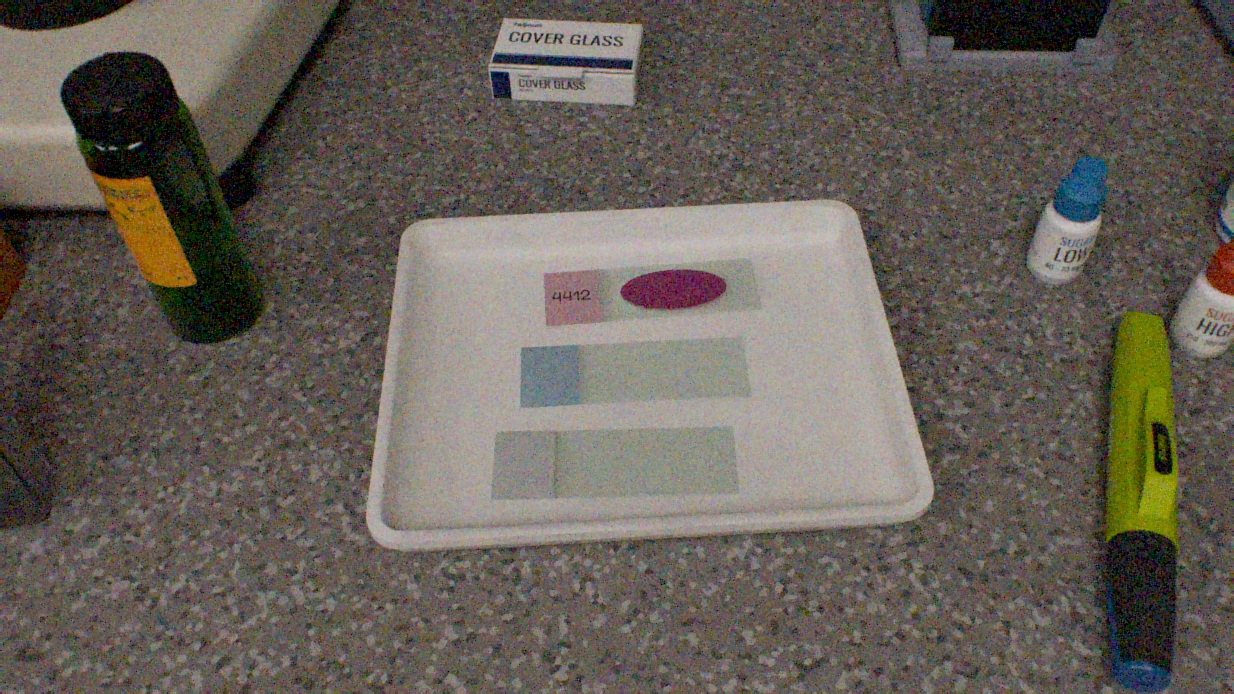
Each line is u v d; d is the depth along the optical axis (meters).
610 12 0.511
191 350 0.376
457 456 0.342
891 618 0.306
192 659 0.301
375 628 0.306
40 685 0.297
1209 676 0.293
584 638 0.303
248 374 0.369
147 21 0.423
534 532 0.308
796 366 0.364
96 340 0.380
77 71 0.317
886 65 0.479
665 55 0.487
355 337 0.379
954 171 0.432
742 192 0.426
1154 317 0.357
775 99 0.465
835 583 0.313
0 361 0.375
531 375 0.360
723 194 0.425
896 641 0.301
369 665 0.299
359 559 0.321
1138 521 0.304
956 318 0.380
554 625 0.306
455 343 0.373
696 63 0.483
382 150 0.447
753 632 0.304
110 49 0.411
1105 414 0.351
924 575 0.314
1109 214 0.414
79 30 0.420
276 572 0.319
